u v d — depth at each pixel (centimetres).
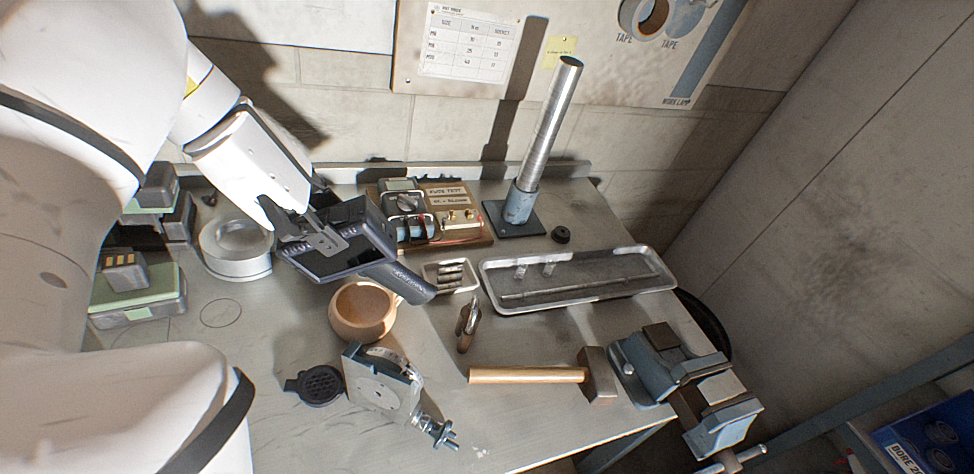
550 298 90.4
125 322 64.4
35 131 18.7
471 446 65.7
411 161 104.6
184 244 75.6
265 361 66.9
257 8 70.9
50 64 19.1
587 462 128.6
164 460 14.4
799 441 102.3
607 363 77.6
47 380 14.5
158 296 64.1
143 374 15.4
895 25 110.1
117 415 14.2
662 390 74.9
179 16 27.7
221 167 37.8
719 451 69.2
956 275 104.0
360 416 64.7
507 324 83.3
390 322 70.0
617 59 101.3
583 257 100.6
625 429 74.1
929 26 104.4
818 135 128.6
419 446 63.9
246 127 39.4
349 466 59.8
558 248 102.6
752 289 152.2
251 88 79.6
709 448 67.9
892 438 87.6
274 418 61.6
